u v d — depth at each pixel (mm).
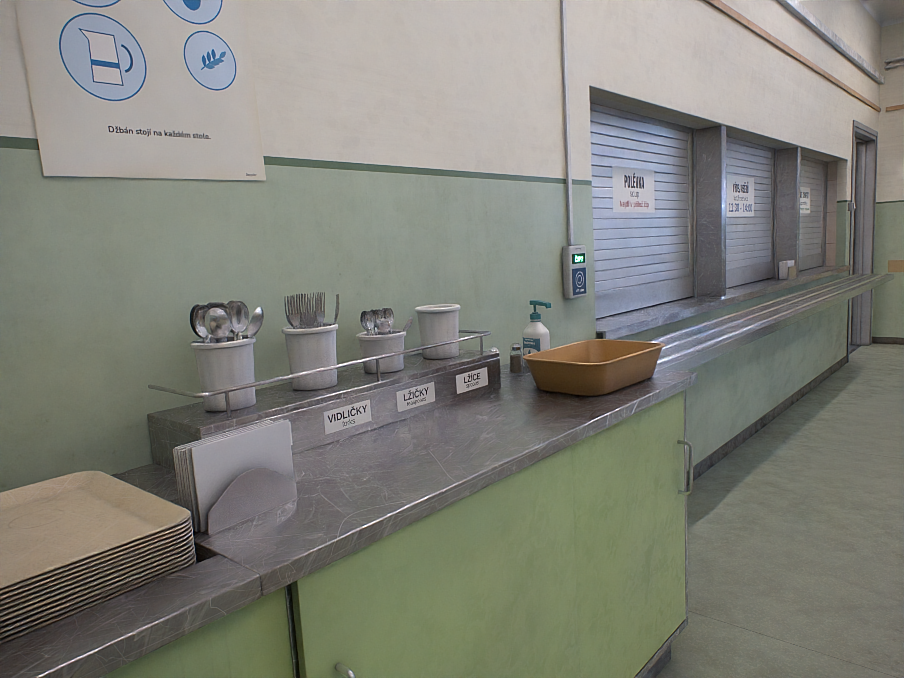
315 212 1488
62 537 821
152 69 1201
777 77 3978
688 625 2059
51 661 622
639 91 2642
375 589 927
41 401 1093
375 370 1486
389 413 1413
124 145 1170
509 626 1179
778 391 4323
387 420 1409
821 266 5685
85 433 1147
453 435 1298
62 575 708
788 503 2932
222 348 1175
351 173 1561
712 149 3431
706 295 3561
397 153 1669
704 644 1959
